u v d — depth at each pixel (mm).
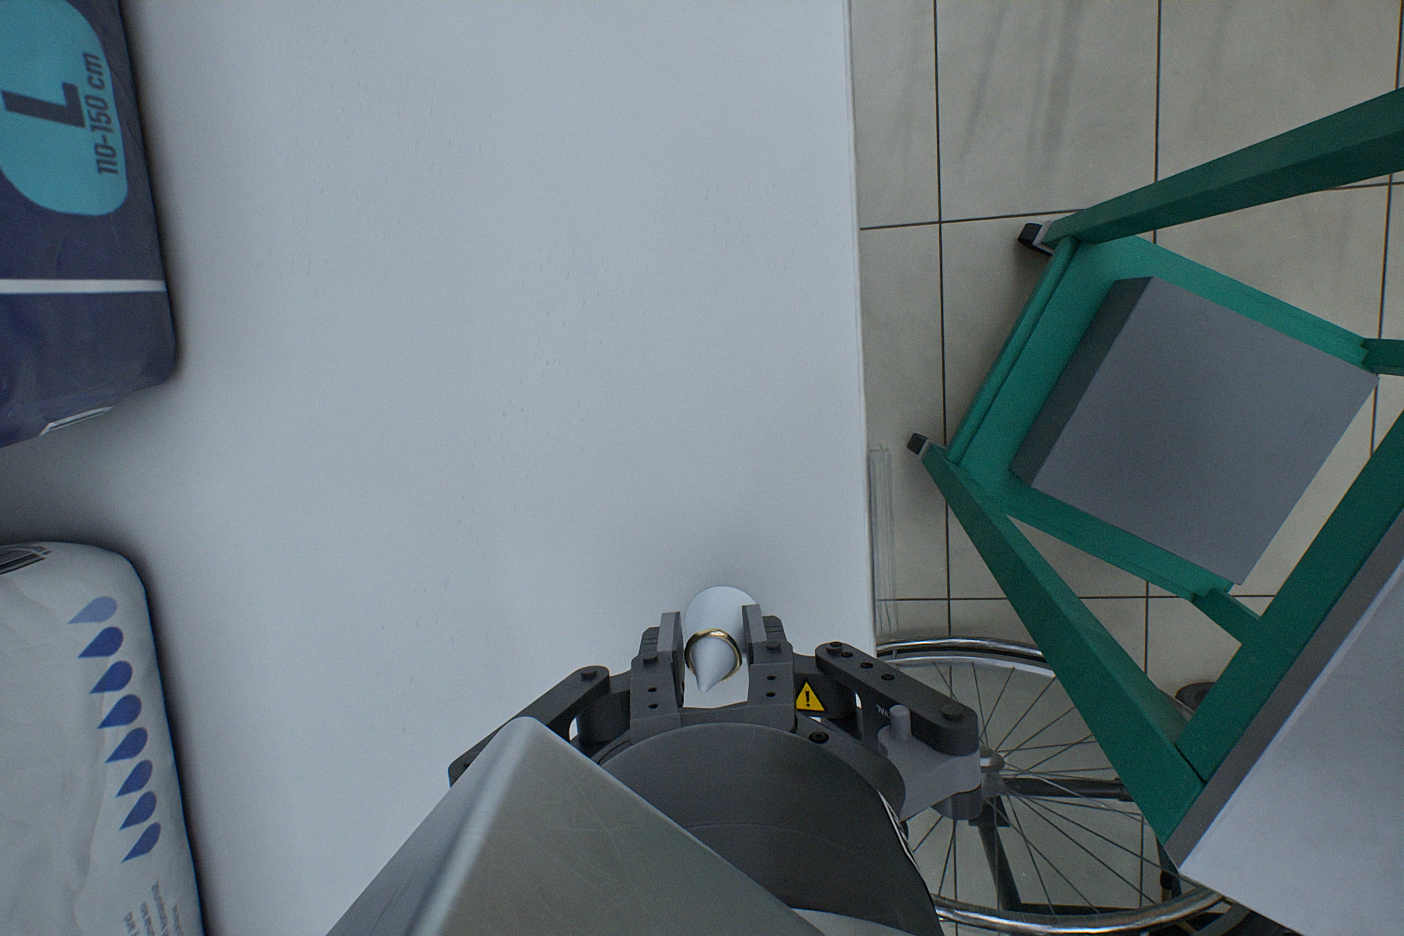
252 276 293
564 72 263
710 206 263
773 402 271
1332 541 288
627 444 282
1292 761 268
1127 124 1015
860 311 264
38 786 262
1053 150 1034
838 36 248
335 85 275
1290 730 267
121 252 262
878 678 198
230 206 289
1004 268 1068
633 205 267
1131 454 779
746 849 101
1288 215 1006
